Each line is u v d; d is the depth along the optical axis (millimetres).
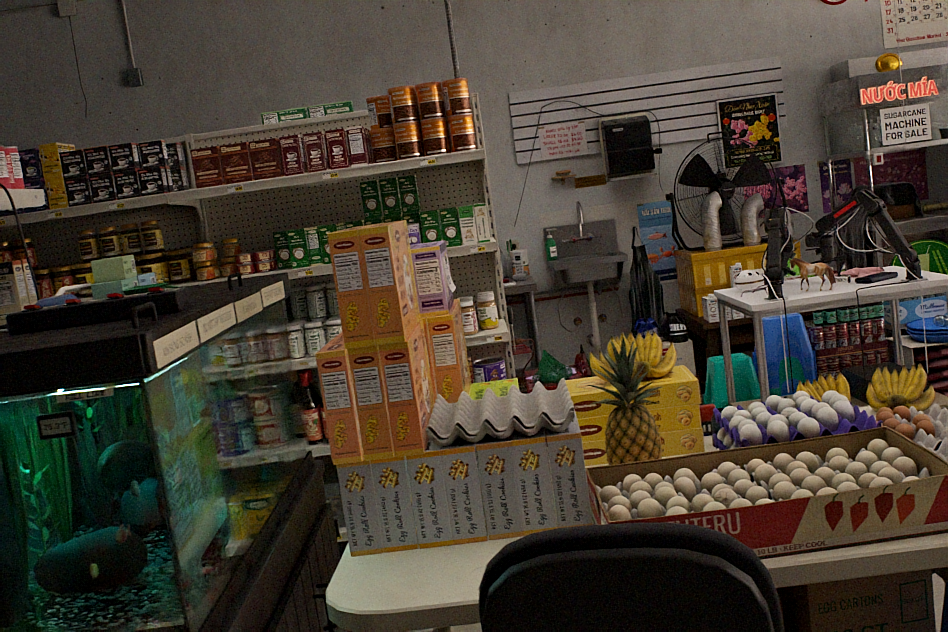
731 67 6050
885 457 1923
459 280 4227
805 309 4266
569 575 1311
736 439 2127
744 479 1866
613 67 6064
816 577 1678
